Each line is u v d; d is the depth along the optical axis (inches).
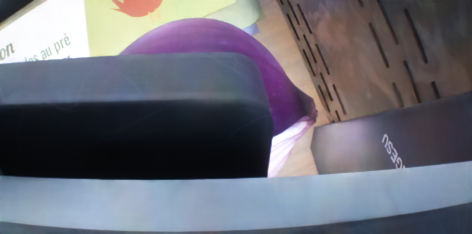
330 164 4.57
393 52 7.39
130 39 10.58
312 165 16.86
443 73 5.86
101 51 10.54
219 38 3.92
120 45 10.57
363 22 8.13
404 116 2.72
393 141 2.92
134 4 10.52
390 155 2.97
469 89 5.25
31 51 10.35
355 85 10.36
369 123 3.41
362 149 3.58
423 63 6.40
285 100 4.19
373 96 9.44
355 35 8.89
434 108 2.29
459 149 1.99
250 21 12.06
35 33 10.32
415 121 2.55
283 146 5.04
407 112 2.67
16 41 10.27
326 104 13.85
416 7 5.80
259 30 16.27
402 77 7.47
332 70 11.72
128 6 10.51
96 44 10.51
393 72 7.78
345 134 4.06
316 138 5.18
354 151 3.79
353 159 3.82
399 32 6.79
